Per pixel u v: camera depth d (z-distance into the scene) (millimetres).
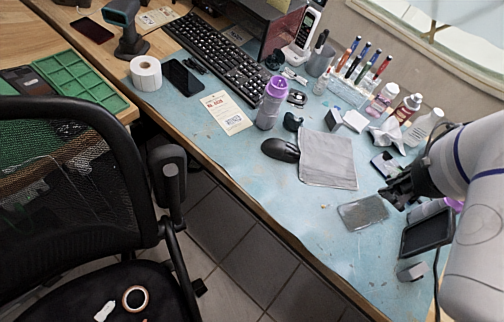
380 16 971
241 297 1289
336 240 658
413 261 667
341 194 728
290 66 960
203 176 1572
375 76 858
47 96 440
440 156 357
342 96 931
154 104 752
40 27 853
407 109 814
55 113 454
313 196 708
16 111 430
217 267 1336
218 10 897
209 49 892
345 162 769
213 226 1435
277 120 820
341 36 1125
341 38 1130
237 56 894
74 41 848
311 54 912
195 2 1016
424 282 644
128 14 700
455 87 956
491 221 237
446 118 1039
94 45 838
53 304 739
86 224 630
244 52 913
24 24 844
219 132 756
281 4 816
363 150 823
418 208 683
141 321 754
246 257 1387
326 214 689
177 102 781
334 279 634
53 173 532
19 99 424
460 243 252
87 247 677
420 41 934
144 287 802
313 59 907
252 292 1309
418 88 1044
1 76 726
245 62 892
